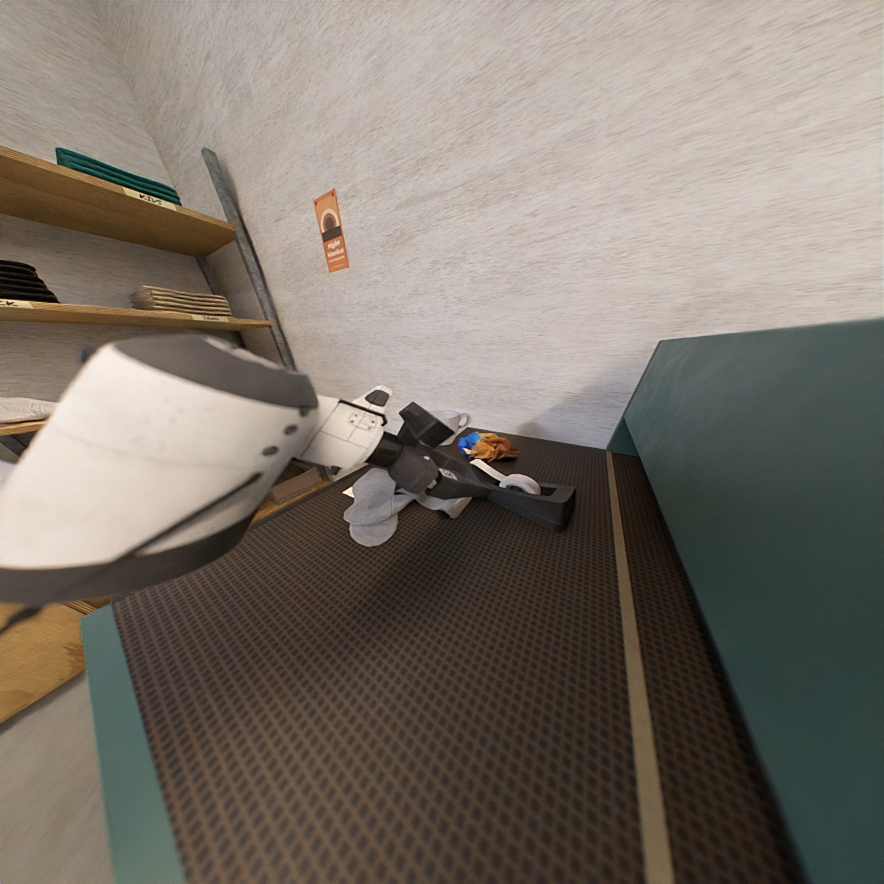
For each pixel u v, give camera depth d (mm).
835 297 321
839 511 82
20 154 504
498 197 449
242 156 701
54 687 649
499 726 145
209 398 94
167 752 138
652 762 131
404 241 579
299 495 1349
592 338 481
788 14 255
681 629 193
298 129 579
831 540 81
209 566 257
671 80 306
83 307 617
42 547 89
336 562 259
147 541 100
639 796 122
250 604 218
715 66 287
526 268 481
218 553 133
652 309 416
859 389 89
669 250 375
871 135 262
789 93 273
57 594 92
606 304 444
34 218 717
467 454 500
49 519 88
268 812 119
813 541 86
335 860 108
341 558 264
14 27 644
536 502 297
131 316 695
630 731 142
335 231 662
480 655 179
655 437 269
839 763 63
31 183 572
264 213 764
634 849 109
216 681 167
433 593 225
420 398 807
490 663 174
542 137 385
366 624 200
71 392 89
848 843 58
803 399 109
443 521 318
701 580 131
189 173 853
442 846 110
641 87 319
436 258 560
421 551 272
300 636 192
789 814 69
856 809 58
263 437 114
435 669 171
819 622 77
